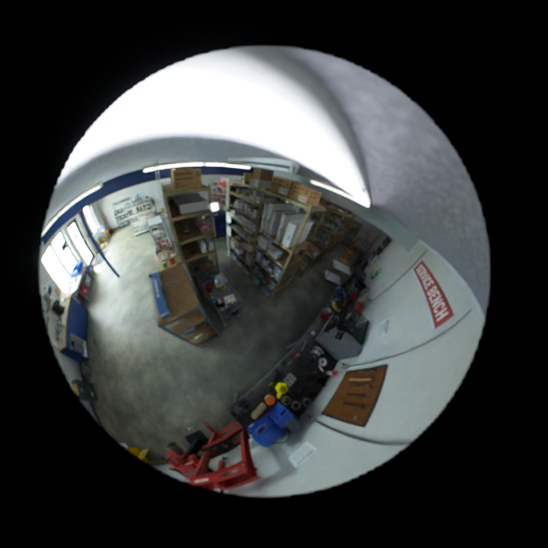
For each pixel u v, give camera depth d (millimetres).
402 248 1734
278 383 1066
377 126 58
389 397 314
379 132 68
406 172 118
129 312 1806
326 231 3948
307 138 96
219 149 637
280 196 1494
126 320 1658
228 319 2236
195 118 58
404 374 357
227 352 1946
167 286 1093
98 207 2300
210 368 1668
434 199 96
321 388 1080
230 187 2318
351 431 281
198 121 64
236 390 1495
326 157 141
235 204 2410
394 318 953
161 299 901
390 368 532
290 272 2550
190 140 339
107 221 3176
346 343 1157
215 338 2001
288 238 1731
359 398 530
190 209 1324
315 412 752
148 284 2464
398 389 304
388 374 502
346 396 666
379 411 278
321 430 464
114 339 1246
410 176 118
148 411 673
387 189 340
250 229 2376
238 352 1989
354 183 295
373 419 254
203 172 2474
